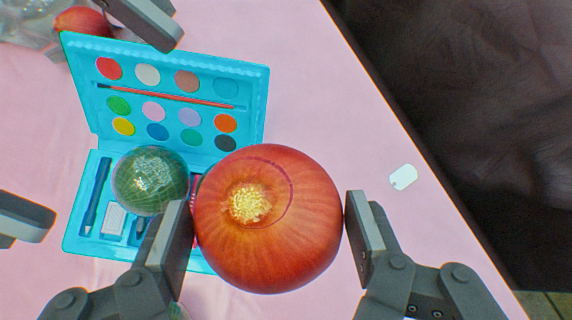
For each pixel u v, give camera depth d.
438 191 0.527
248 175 0.122
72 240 0.472
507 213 0.818
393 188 0.524
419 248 0.505
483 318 0.091
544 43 0.477
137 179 0.392
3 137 0.504
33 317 0.451
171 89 0.433
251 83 0.417
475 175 0.719
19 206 0.106
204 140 0.486
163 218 0.131
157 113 0.462
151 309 0.097
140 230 0.473
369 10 0.822
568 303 1.286
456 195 0.909
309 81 0.557
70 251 0.471
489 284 0.499
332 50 0.573
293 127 0.536
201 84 0.424
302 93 0.551
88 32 0.484
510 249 0.824
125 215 0.474
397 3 0.742
